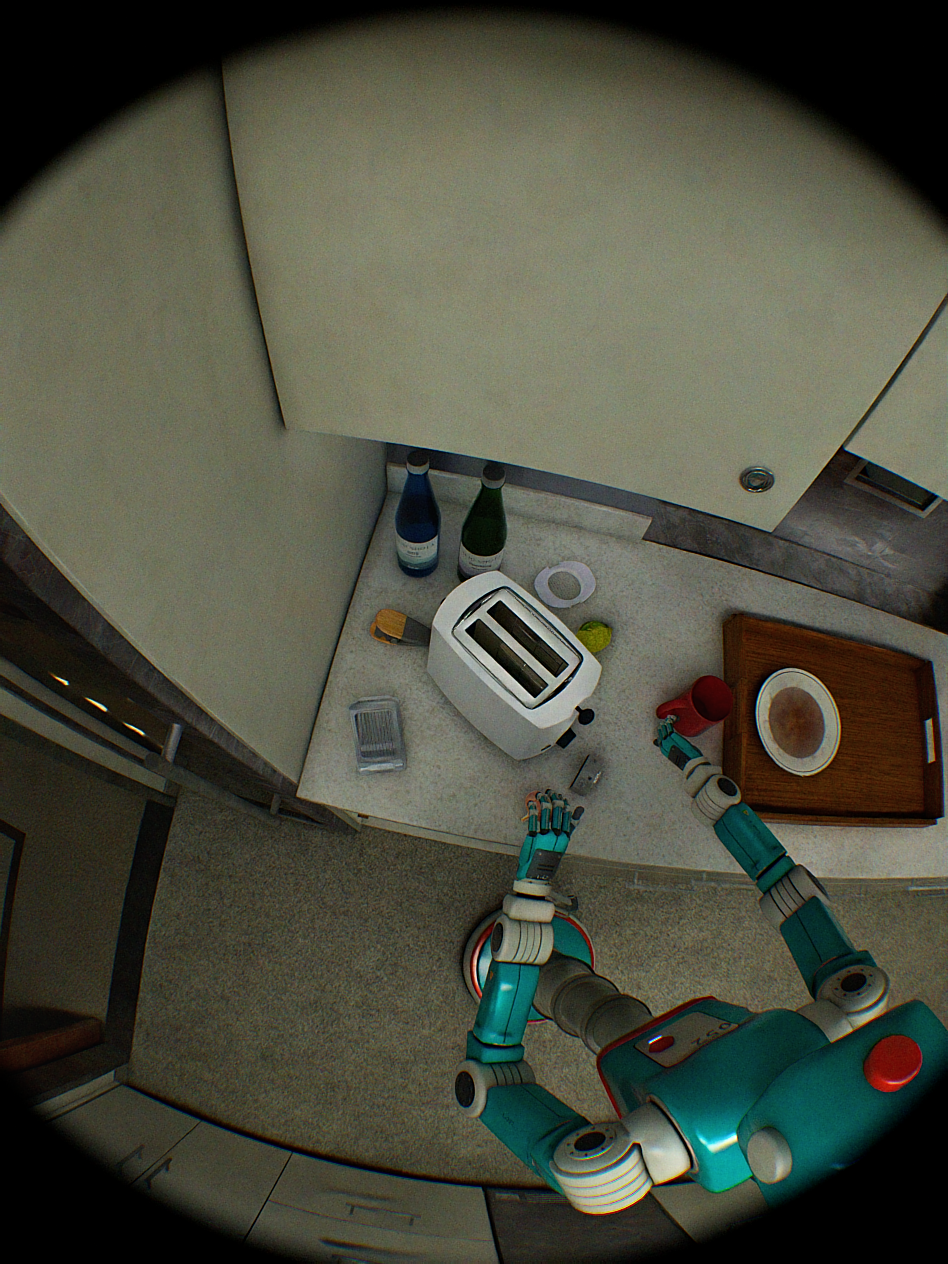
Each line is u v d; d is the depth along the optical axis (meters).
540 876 0.616
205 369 0.361
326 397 0.489
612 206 0.276
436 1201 1.048
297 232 0.325
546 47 0.177
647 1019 0.660
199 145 0.226
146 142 0.182
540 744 0.847
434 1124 1.349
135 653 0.384
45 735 0.994
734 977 1.591
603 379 0.416
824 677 1.021
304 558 0.719
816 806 0.914
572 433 0.480
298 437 0.591
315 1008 1.490
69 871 1.556
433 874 1.699
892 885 1.344
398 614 0.970
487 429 0.497
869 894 1.710
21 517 0.220
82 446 0.254
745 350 0.352
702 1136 0.310
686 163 0.232
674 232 0.282
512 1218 0.981
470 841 1.636
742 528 1.162
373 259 0.345
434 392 0.465
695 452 0.463
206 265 0.306
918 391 0.316
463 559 0.975
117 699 0.965
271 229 0.322
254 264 0.353
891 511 0.969
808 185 0.213
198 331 0.332
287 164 0.269
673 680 1.007
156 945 1.505
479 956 1.473
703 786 0.784
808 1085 0.224
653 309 0.344
